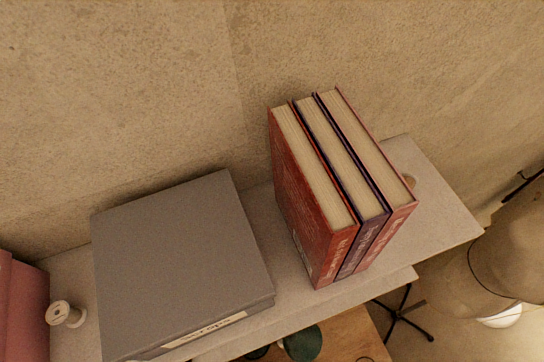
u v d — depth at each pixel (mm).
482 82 564
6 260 408
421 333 1940
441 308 1103
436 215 516
